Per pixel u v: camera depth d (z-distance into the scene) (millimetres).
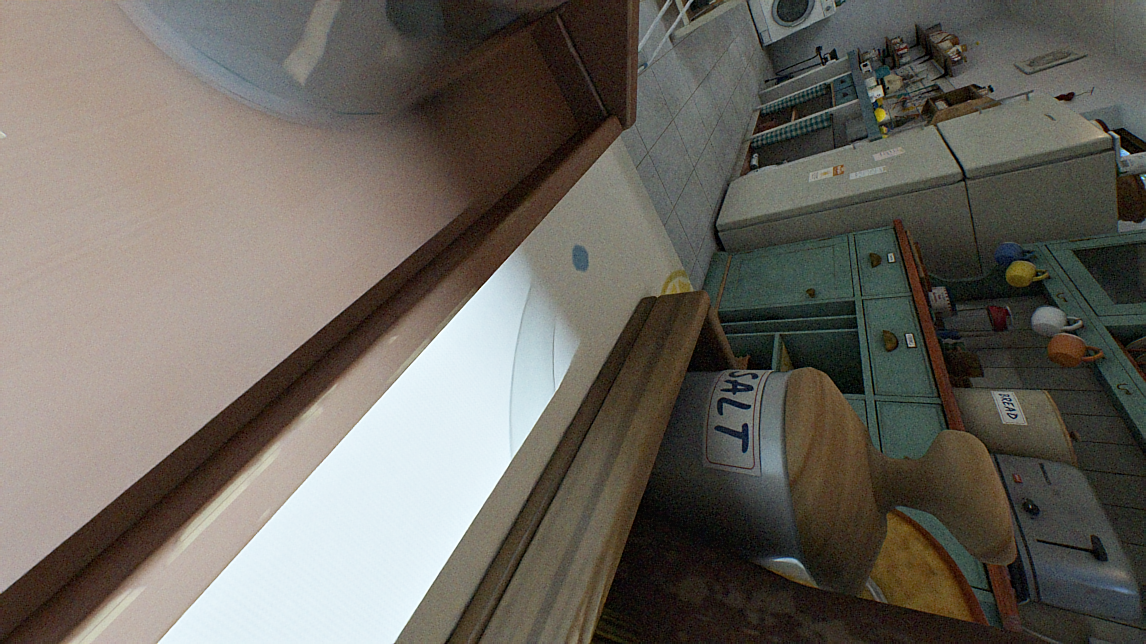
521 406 116
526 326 123
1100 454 1237
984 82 3467
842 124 3091
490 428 106
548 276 135
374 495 82
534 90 138
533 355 123
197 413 60
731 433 117
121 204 58
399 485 86
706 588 90
